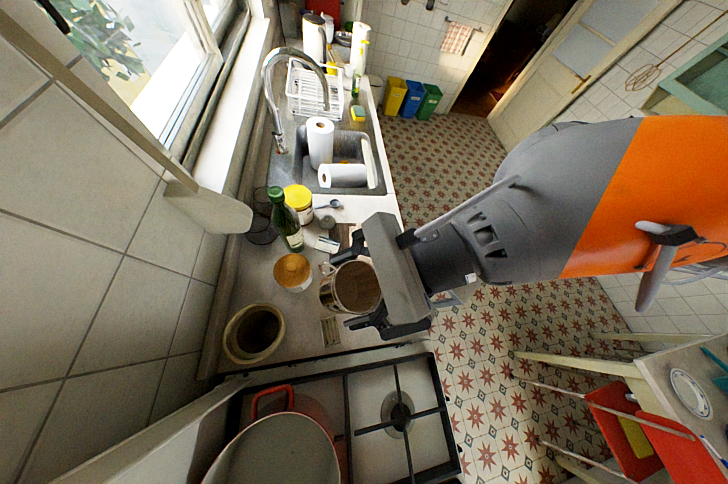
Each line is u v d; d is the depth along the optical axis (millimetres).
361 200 780
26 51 163
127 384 267
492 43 3921
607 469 987
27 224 180
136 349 280
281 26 1158
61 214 203
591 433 1382
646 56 1770
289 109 947
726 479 677
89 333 225
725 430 810
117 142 260
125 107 272
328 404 474
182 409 277
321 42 1052
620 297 1957
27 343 178
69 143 211
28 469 177
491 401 1336
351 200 769
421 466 459
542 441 1253
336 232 686
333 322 549
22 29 162
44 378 188
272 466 378
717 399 874
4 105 168
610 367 1004
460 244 173
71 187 212
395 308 135
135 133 247
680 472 769
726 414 848
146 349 296
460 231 184
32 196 183
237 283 543
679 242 108
